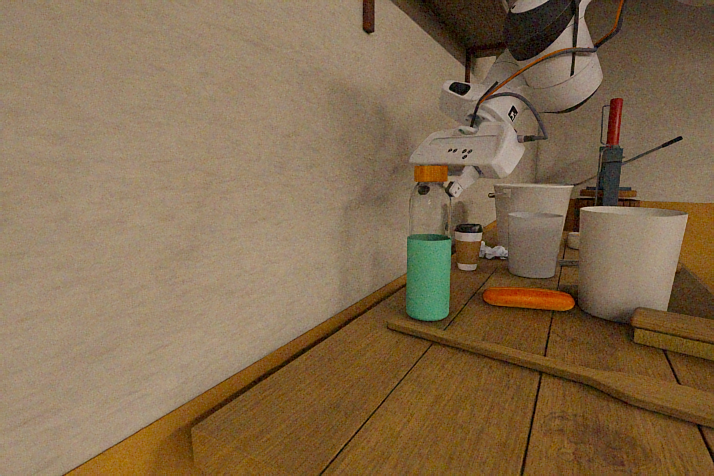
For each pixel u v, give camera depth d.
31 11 0.263
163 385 0.376
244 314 0.464
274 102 0.479
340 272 0.649
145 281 0.352
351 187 0.658
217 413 0.383
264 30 0.455
